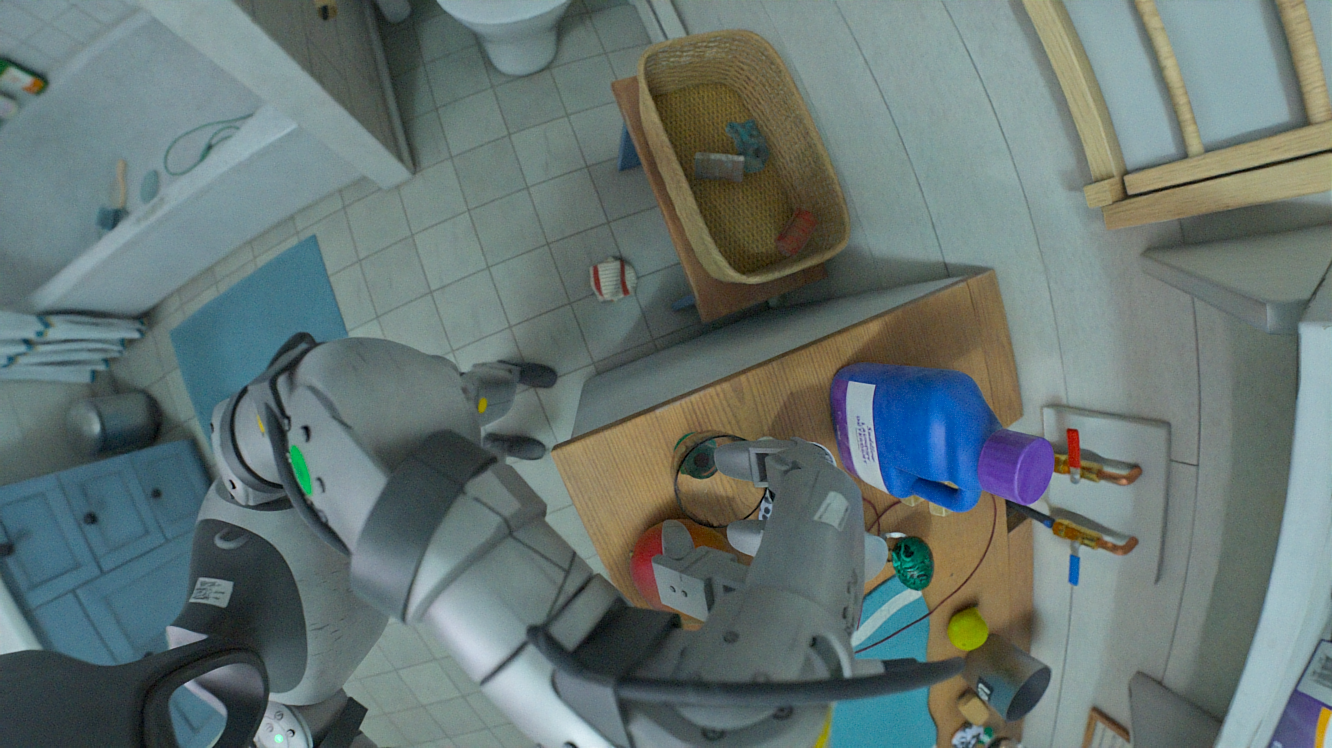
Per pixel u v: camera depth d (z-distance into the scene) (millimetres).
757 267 966
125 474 770
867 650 576
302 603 238
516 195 1275
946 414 339
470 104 1216
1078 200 386
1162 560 379
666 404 498
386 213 1207
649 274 1368
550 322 1331
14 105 517
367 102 928
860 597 183
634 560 439
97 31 560
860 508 185
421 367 157
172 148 911
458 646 113
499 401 736
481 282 1284
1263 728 120
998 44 383
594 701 101
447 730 1386
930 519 575
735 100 922
